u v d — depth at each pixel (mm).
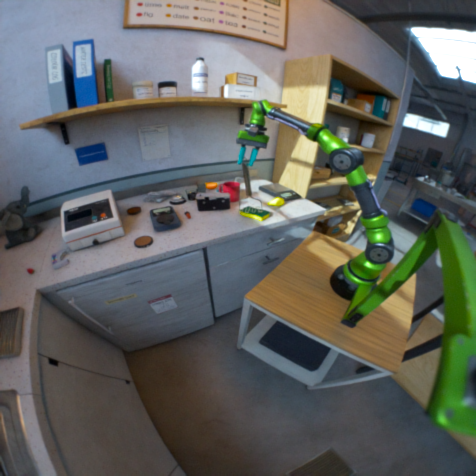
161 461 362
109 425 352
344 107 827
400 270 283
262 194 1036
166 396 819
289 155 1154
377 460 369
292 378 944
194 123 885
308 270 703
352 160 385
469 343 52
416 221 2734
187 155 1002
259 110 467
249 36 573
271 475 407
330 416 704
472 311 69
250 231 760
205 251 780
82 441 202
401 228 2478
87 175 796
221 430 665
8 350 253
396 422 565
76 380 399
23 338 299
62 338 478
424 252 238
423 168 5835
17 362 240
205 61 641
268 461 491
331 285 634
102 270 541
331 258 761
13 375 208
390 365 376
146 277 659
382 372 392
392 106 1033
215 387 897
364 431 572
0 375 191
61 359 402
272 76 830
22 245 611
